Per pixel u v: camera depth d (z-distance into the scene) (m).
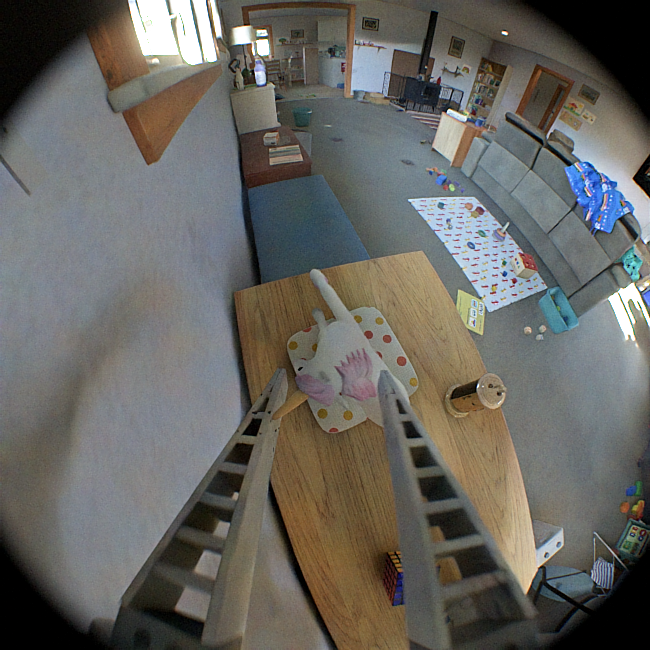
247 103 1.249
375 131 2.502
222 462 0.061
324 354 0.092
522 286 1.415
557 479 0.850
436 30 1.892
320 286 0.122
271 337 0.400
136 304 0.145
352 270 0.459
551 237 1.337
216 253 0.419
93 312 0.096
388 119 2.835
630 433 0.856
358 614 0.204
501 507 0.270
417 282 0.450
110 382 0.101
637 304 1.474
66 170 0.064
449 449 0.322
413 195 1.799
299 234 0.919
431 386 0.366
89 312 0.093
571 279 1.268
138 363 0.134
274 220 0.959
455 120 1.697
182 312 0.228
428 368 0.378
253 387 0.365
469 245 1.524
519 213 1.592
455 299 1.351
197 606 0.071
